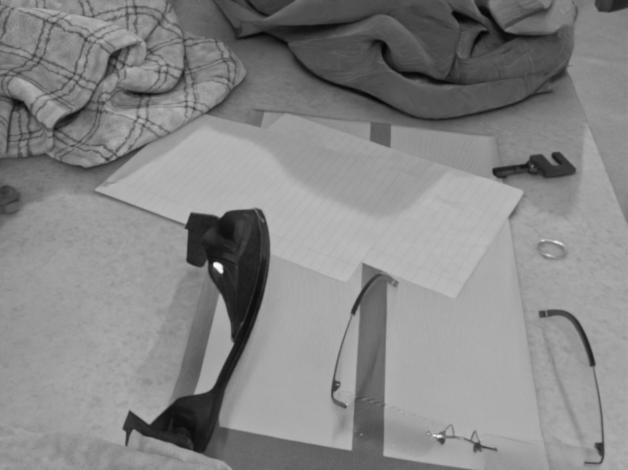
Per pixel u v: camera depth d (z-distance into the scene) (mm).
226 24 1002
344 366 585
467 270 660
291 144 795
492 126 830
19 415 552
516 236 699
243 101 864
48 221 710
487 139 806
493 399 561
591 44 2913
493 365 584
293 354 593
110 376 579
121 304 633
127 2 892
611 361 592
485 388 569
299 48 863
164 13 906
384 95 832
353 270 661
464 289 644
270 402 559
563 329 616
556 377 581
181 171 764
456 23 859
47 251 680
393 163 775
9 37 837
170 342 604
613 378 580
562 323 621
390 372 581
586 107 2586
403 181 752
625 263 673
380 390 568
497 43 901
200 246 650
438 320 619
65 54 824
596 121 2524
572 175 767
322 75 870
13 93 789
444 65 850
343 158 780
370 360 589
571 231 704
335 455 528
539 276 661
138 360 590
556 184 756
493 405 557
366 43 850
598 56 2845
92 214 718
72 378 577
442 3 847
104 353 595
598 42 2925
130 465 474
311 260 669
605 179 762
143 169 766
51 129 764
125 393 567
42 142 784
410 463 523
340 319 620
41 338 606
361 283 650
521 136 817
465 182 750
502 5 865
